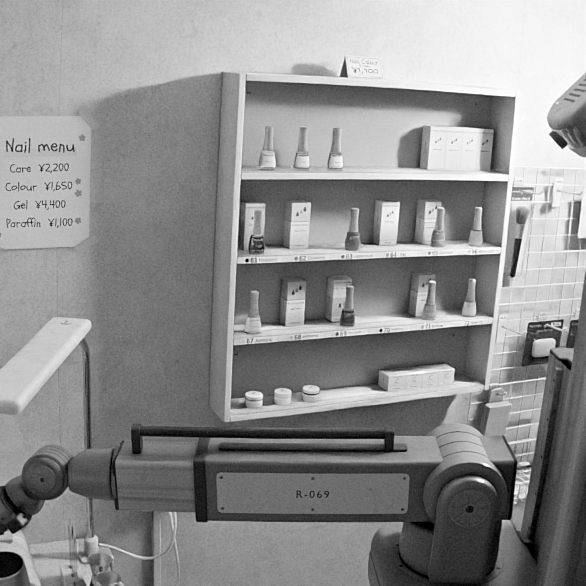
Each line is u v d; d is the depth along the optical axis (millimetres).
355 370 1816
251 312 1619
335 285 1710
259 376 1729
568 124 894
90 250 1539
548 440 1292
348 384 1818
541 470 1304
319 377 1785
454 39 1730
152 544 1731
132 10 1462
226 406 1625
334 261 1733
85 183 1503
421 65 1714
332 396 1760
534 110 1852
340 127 1667
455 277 1861
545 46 1824
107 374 1609
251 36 1560
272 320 1710
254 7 1548
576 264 2008
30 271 1504
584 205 1933
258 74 1492
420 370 1838
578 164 1938
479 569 1183
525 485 2120
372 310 1797
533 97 1843
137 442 1225
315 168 1638
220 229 1593
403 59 1695
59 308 1541
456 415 1969
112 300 1578
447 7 1705
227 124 1538
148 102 1515
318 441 1259
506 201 1770
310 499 1204
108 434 1639
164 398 1668
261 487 1201
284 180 1647
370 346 1817
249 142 1600
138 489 1214
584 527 1070
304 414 1804
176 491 1214
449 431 1269
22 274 1499
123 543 1708
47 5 1401
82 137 1481
